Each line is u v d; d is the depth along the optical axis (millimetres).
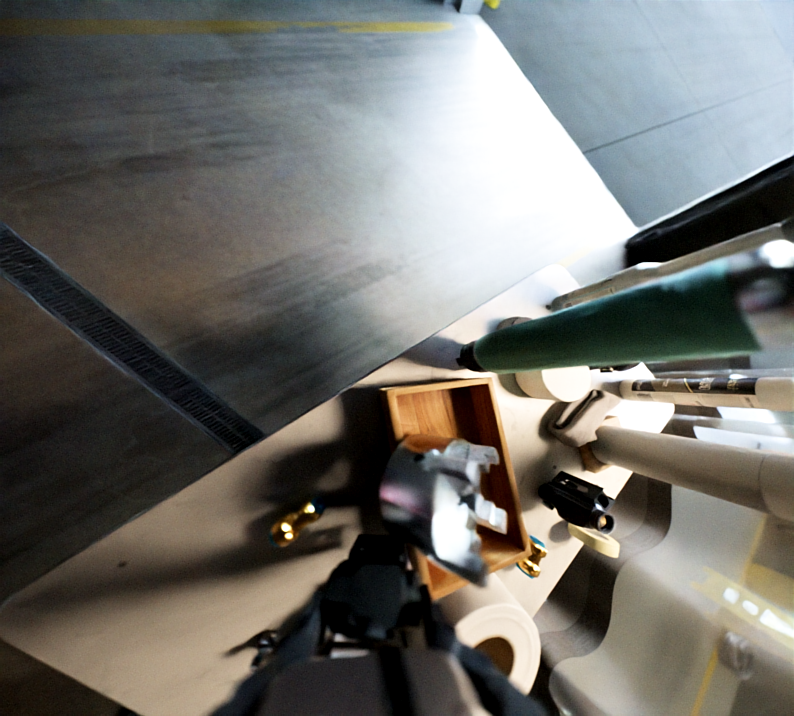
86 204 774
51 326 708
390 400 211
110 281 767
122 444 724
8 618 158
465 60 1474
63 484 672
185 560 190
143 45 894
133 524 183
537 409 332
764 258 90
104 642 170
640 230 1743
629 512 468
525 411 324
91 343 734
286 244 965
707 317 101
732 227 1417
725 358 654
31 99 765
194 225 867
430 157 1276
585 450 337
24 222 720
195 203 878
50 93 783
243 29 1031
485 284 1280
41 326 701
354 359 992
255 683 100
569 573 418
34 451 663
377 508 244
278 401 878
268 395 870
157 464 744
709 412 550
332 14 1195
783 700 1399
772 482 195
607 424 353
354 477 241
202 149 911
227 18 1014
